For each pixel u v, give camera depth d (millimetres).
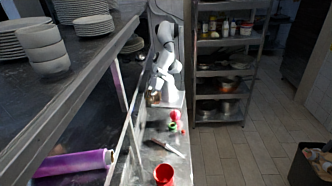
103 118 892
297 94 2900
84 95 456
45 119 328
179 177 1070
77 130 831
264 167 2023
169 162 1159
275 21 4066
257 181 1895
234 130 2512
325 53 2401
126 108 911
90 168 625
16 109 349
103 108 961
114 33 779
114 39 724
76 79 454
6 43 513
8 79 461
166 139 1322
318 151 1622
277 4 4346
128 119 920
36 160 297
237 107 2503
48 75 454
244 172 1986
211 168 2049
